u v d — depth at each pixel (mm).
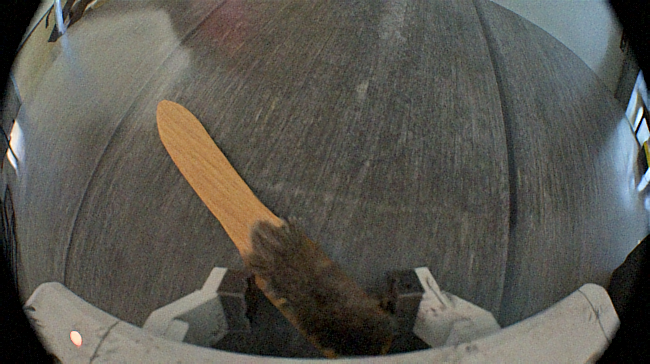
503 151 145
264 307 109
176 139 136
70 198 132
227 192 122
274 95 164
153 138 152
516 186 134
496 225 124
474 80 173
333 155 144
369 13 211
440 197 133
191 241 123
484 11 234
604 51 336
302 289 84
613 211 118
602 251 105
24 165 149
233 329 83
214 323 77
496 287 109
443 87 168
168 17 230
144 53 200
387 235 124
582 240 114
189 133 138
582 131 157
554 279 106
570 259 110
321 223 128
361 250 121
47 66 288
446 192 134
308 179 138
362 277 116
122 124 159
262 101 162
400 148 146
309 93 165
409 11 216
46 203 128
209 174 126
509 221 125
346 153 145
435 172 139
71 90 193
